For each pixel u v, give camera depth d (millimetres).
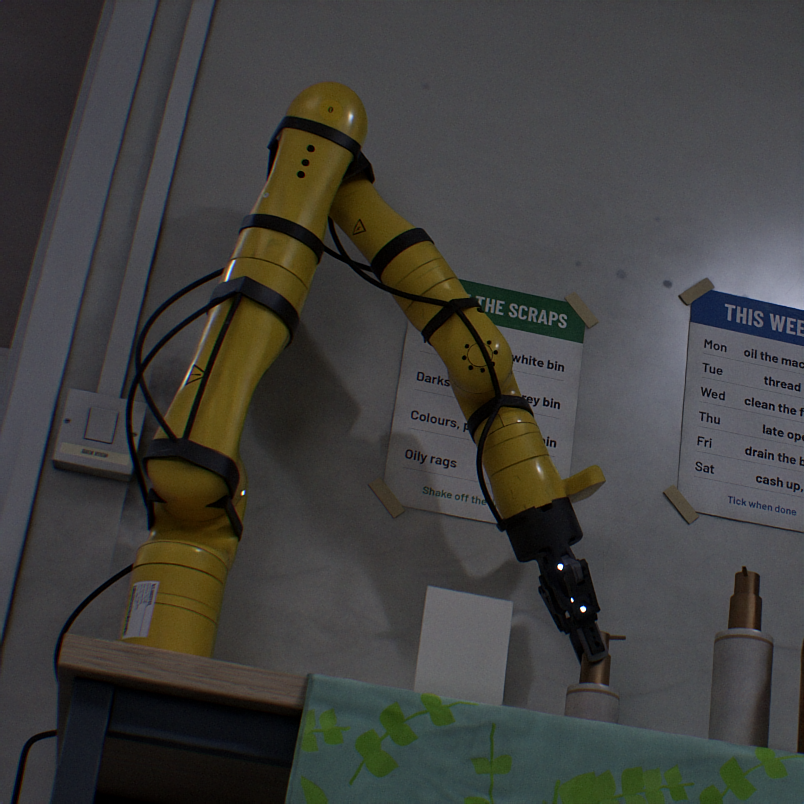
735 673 1675
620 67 2390
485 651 1533
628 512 2119
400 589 1998
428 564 2020
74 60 4122
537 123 2314
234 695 1414
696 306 2263
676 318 2250
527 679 1996
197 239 2106
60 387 1978
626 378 2194
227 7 2253
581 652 1937
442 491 2060
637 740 1488
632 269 2262
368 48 2288
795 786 1509
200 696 1420
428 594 1540
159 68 2188
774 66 2466
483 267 2202
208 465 1778
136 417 1966
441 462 2074
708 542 2132
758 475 2187
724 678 1678
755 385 2239
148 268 2055
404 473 2055
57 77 4188
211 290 2084
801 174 2401
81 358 2002
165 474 1776
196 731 1417
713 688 1686
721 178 2360
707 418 2200
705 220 2325
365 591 1985
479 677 1522
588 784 1457
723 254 2311
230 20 2246
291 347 2083
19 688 1828
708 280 2284
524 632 2018
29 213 4755
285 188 1934
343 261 2057
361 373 2095
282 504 1999
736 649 1686
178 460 1780
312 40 2269
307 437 2042
